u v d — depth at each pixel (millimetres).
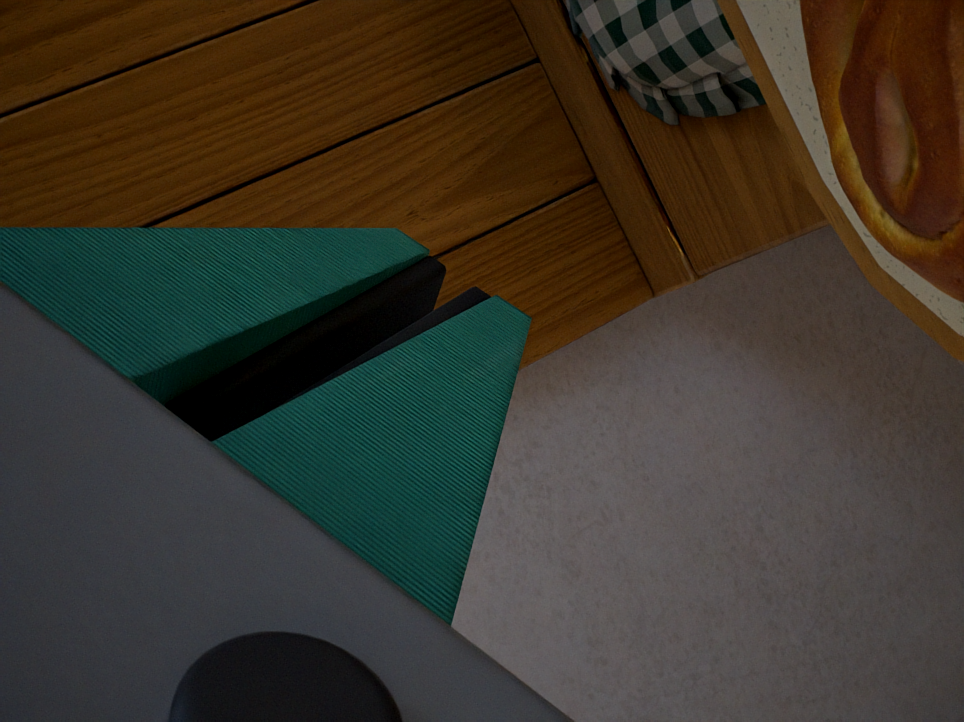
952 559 1082
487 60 965
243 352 92
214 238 98
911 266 298
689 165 897
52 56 846
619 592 963
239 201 878
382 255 104
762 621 1005
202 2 889
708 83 818
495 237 946
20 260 88
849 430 1061
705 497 1002
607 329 991
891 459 1073
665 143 908
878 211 301
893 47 266
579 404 973
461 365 96
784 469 1033
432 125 940
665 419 999
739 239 888
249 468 80
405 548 79
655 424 995
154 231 96
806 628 1019
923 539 1074
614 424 982
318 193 900
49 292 86
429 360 95
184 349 86
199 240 97
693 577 988
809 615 1022
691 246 933
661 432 996
